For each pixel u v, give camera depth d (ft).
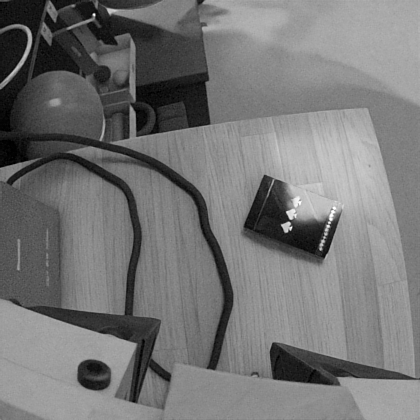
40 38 2.666
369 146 1.274
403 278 1.140
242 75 4.807
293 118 1.335
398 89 4.511
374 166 1.253
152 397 1.136
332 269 1.182
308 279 1.184
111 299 1.241
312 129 1.316
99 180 1.362
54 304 1.172
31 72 2.538
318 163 1.280
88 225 1.321
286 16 5.020
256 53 4.882
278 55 4.836
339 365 0.314
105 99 3.699
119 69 3.763
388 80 4.562
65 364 0.183
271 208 1.196
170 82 4.271
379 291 1.141
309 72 4.713
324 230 1.157
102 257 1.284
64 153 1.367
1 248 0.914
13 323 0.205
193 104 4.307
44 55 2.755
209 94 4.783
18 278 0.979
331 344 1.118
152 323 0.385
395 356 1.074
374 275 1.158
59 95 1.981
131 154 1.316
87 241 1.305
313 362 0.316
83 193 1.356
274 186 1.214
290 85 4.689
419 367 3.577
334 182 1.256
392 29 4.790
